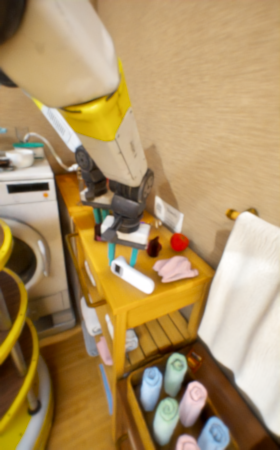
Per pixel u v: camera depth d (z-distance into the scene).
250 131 0.471
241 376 0.479
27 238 0.914
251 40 0.439
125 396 0.574
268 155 0.443
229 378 0.653
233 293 0.475
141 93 0.878
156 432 0.471
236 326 0.476
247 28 0.443
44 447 0.833
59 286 1.162
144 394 0.514
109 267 0.597
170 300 0.581
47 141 1.249
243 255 0.441
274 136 0.426
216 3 0.500
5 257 0.496
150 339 0.715
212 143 0.574
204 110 0.583
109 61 0.172
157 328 0.754
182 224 0.755
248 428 0.532
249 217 0.415
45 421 0.779
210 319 0.562
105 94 0.184
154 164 0.869
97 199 0.665
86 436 0.870
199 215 0.666
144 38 0.797
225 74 0.506
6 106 1.188
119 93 0.204
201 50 0.561
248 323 0.449
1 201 0.842
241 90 0.475
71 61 0.153
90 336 1.051
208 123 0.577
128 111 0.243
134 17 0.839
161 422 0.441
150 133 0.861
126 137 0.263
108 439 0.866
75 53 0.148
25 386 0.642
